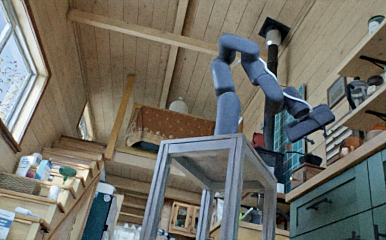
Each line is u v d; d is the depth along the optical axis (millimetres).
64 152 3756
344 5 2435
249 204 2534
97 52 4347
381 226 888
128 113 5891
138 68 4771
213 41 4060
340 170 1123
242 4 3458
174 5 3813
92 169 3744
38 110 3372
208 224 1444
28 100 3231
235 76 4375
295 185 1454
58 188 2605
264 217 1321
